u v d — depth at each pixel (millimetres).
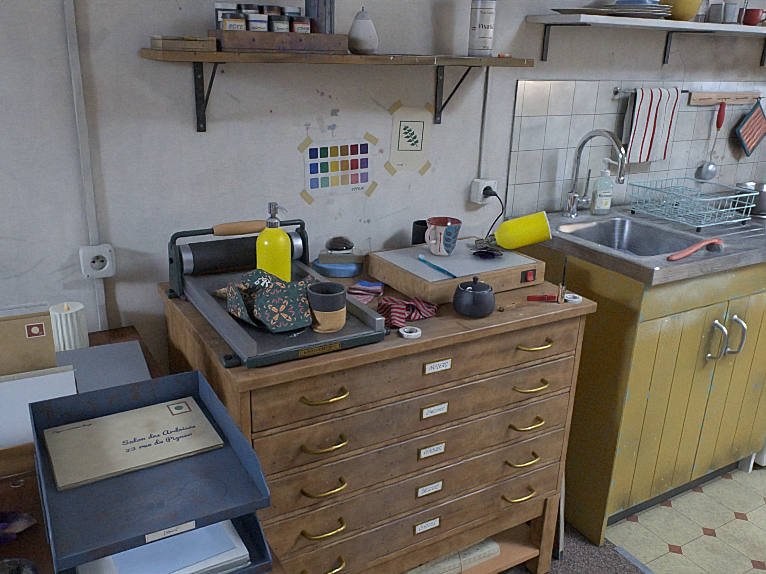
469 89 2045
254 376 1278
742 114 2732
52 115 1509
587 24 1978
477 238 2004
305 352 1343
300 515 1456
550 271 2115
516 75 2117
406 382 1492
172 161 1670
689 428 2157
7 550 972
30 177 1524
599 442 2040
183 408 1129
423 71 1947
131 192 1643
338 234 1969
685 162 2644
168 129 1642
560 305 1682
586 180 2302
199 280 1671
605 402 1997
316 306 1376
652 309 1869
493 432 1686
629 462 2042
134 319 1742
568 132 2288
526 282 1787
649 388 1979
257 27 1527
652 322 1887
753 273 2071
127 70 1558
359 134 1905
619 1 2101
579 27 2186
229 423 1034
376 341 1426
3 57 1430
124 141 1600
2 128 1468
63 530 856
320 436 1417
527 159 2233
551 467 1849
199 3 1592
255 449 1345
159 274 1739
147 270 1720
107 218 1634
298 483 1426
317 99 1811
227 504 914
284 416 1356
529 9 2067
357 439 1471
